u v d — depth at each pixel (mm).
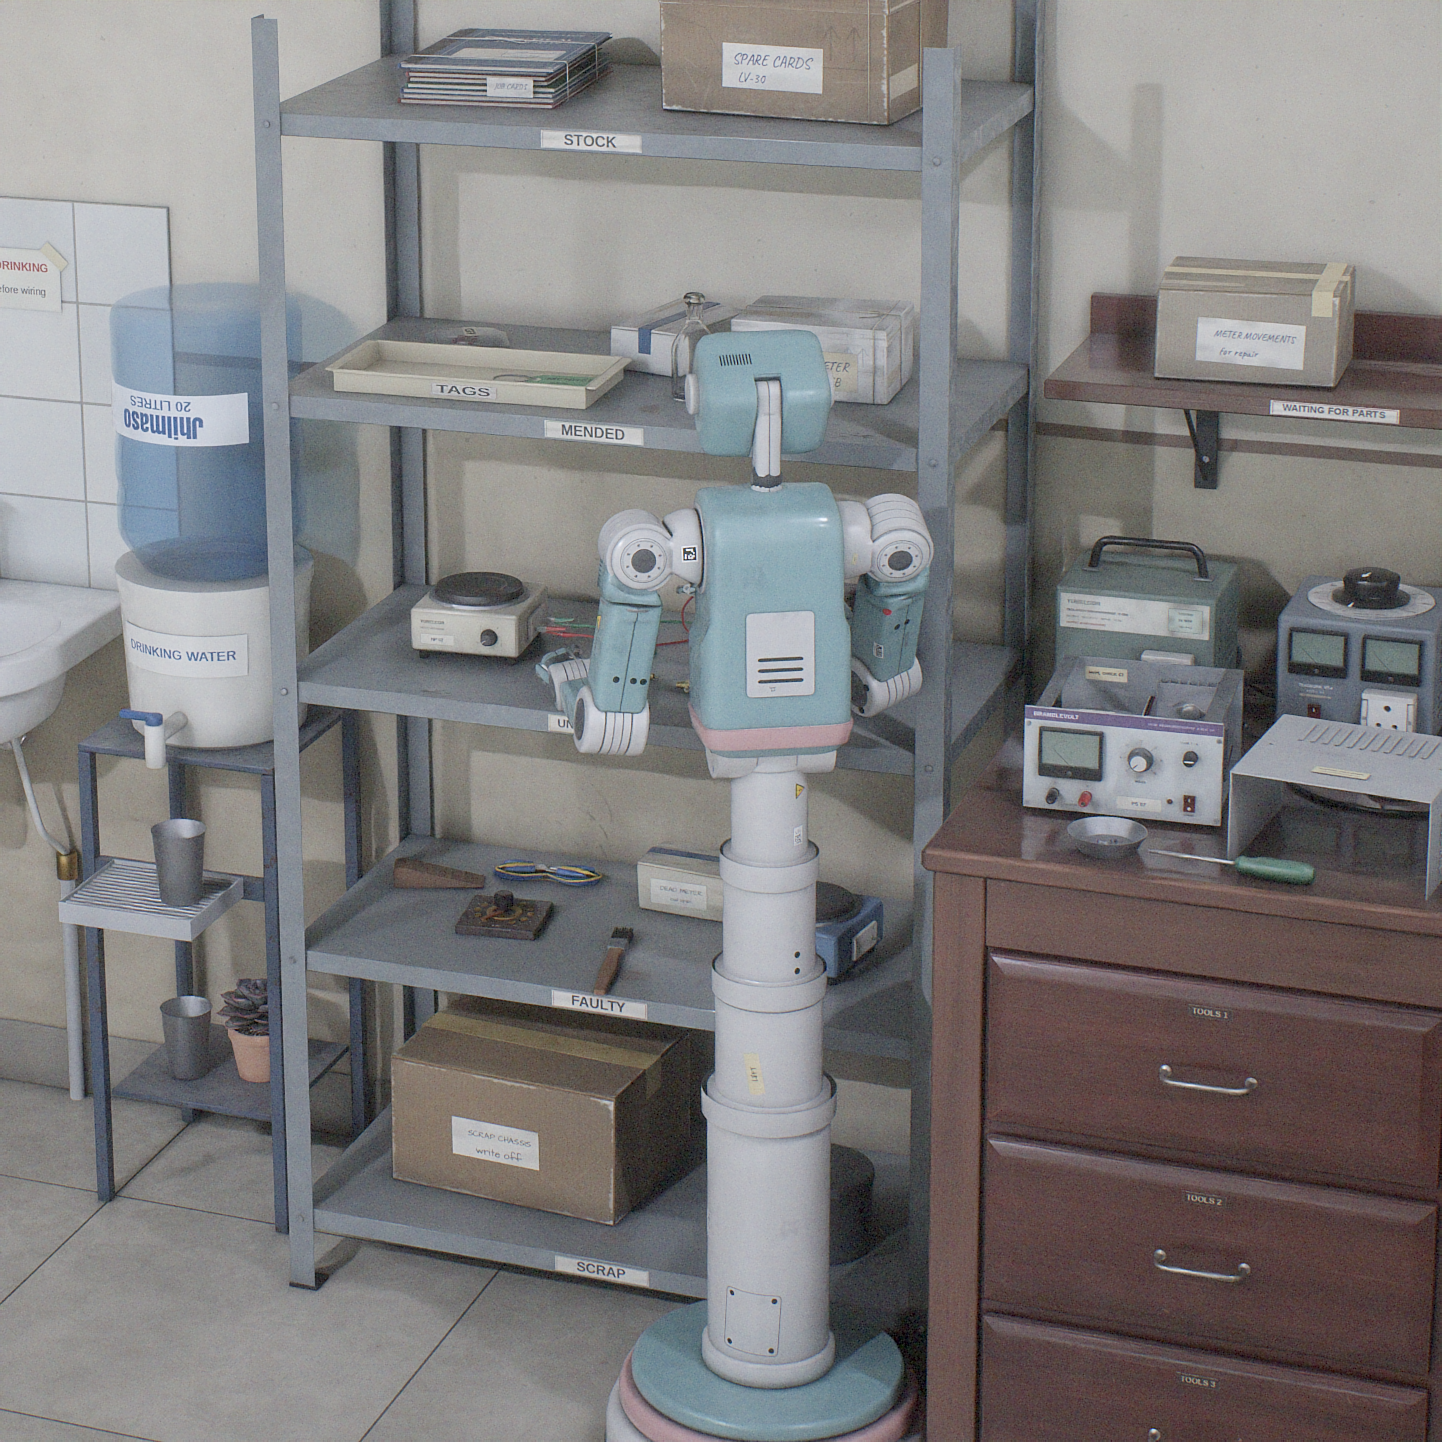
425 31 5310
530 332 5298
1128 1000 4427
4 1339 5222
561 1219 5253
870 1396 4713
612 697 4594
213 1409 5027
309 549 5580
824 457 4733
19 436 5725
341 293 5459
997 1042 4510
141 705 5429
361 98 4999
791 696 4527
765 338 4554
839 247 5142
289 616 5089
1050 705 4565
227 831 5752
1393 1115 4331
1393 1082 4322
